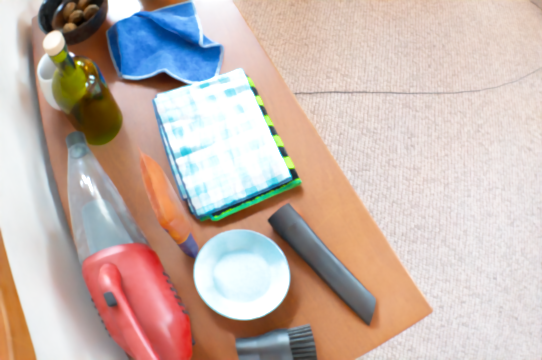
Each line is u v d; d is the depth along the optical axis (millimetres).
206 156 579
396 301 507
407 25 1803
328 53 1696
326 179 595
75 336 347
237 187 563
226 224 551
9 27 586
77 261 519
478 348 1111
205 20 733
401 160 1474
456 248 1311
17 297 248
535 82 1695
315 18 1789
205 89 633
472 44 1776
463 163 1478
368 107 1578
